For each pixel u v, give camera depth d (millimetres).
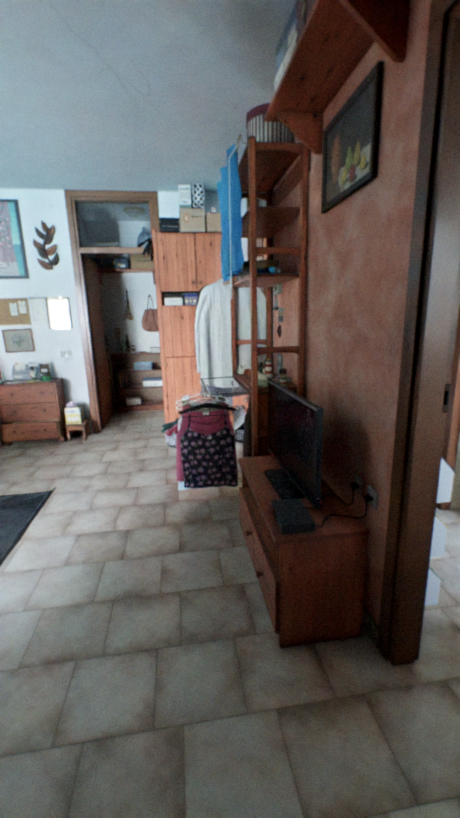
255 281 2104
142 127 2768
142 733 1271
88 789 1123
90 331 4455
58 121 2654
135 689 1424
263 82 2275
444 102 1035
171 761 1189
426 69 1077
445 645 1576
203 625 1712
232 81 2257
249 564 2125
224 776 1147
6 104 2431
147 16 1756
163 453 3919
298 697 1378
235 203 2066
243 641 1622
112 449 4083
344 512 1641
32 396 4194
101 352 4999
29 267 4149
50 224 4082
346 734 1252
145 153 3203
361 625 1616
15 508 2829
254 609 1798
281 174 2408
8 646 1629
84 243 5221
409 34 1161
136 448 4095
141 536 2429
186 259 4044
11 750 1232
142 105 2484
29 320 4262
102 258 5191
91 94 2349
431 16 1045
